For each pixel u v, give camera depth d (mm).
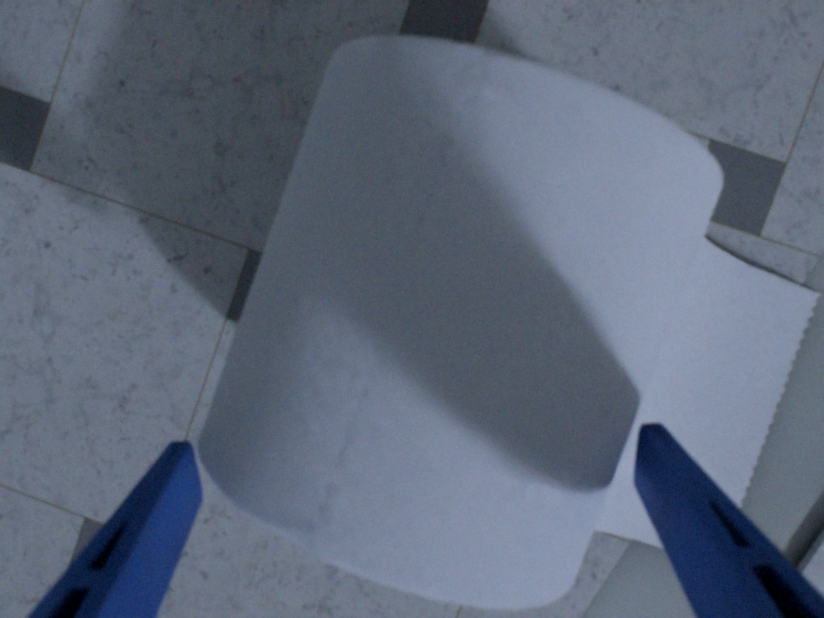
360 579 182
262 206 183
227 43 183
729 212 174
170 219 185
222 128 183
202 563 186
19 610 190
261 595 185
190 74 184
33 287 188
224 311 184
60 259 187
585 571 178
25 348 188
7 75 188
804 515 176
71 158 187
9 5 187
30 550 189
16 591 190
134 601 96
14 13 187
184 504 118
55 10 186
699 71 174
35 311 188
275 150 182
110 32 185
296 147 182
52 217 187
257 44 182
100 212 186
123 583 93
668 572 179
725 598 89
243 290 184
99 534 100
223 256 184
